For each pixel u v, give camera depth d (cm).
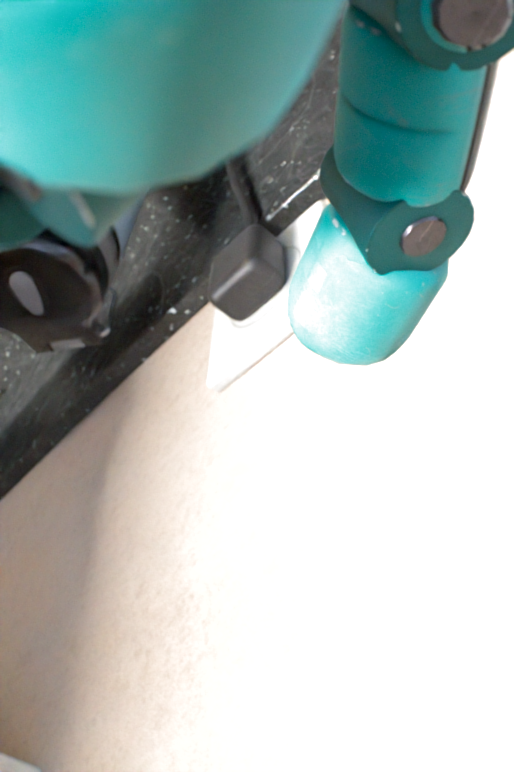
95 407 46.2
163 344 42.4
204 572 24.5
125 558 30.1
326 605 18.7
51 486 44.8
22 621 35.9
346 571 18.9
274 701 17.9
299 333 10.3
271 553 22.1
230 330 33.0
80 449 44.0
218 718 19.1
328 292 9.4
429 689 14.3
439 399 19.9
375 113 7.0
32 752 26.5
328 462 22.5
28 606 36.4
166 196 56.6
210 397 32.6
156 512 30.3
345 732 15.3
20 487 51.2
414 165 7.3
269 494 24.1
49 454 49.4
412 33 5.7
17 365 70.0
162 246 51.0
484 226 22.8
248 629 20.7
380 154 7.4
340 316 9.5
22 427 55.1
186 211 51.6
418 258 8.8
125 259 59.3
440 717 13.5
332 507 21.0
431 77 6.3
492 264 21.4
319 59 47.9
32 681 30.6
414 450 19.6
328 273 9.3
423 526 17.6
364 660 16.4
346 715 15.6
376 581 17.8
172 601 25.0
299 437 24.7
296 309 10.1
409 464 19.4
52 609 33.4
